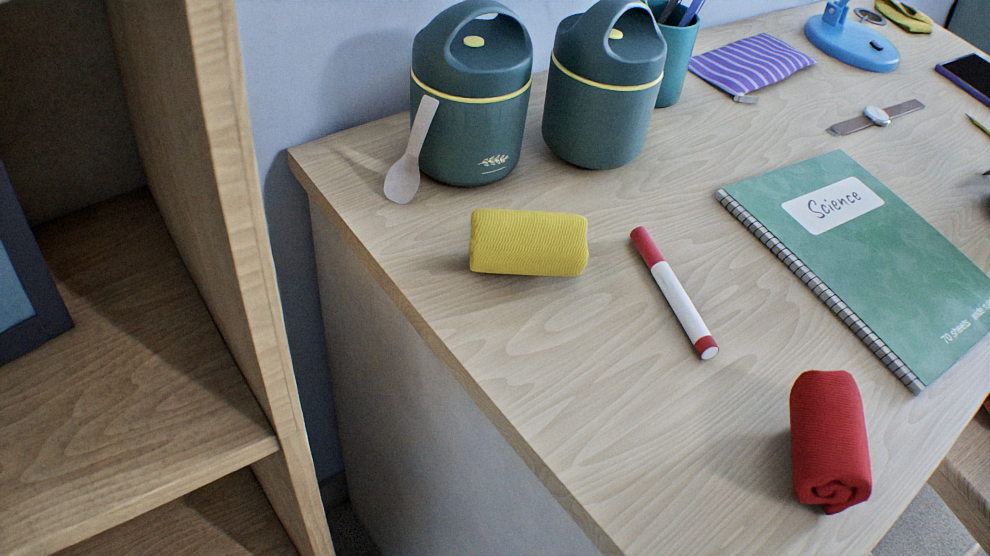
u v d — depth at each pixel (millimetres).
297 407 402
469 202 619
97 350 443
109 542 662
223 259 333
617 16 571
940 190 712
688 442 456
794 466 415
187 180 347
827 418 413
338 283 712
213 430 411
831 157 713
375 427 807
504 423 468
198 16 227
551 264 521
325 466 1091
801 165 694
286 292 799
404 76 709
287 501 540
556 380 487
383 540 1050
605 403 476
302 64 627
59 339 445
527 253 517
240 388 436
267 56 599
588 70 586
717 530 409
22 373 420
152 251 516
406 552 946
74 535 354
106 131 520
